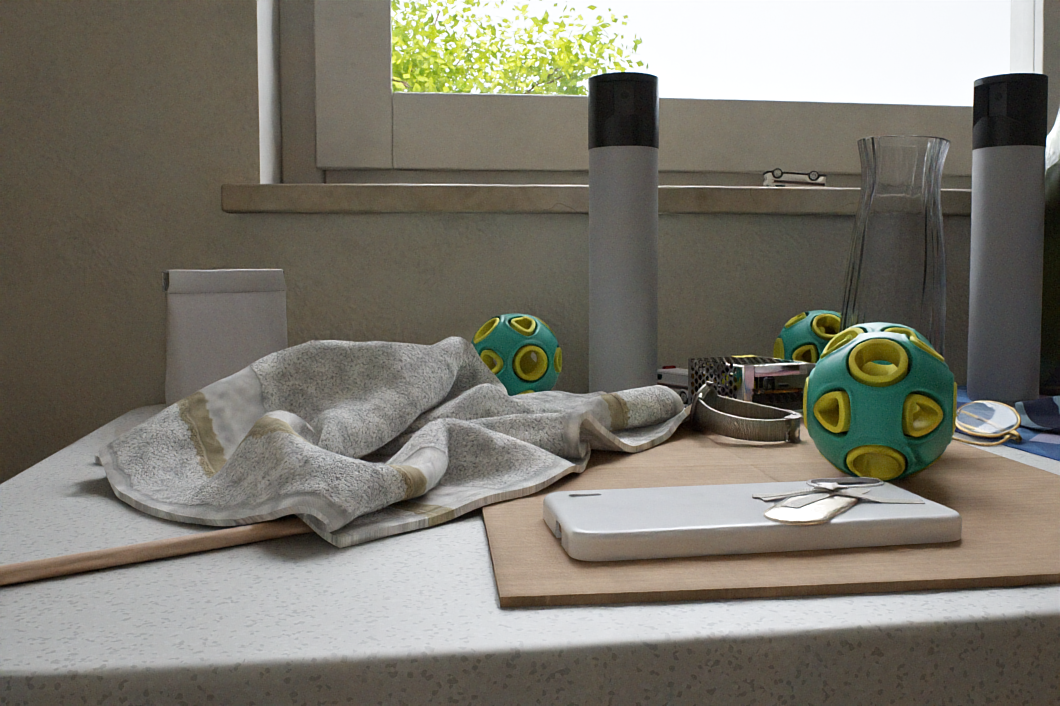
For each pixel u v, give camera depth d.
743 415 0.670
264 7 0.941
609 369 0.773
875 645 0.311
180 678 0.282
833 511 0.393
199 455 0.532
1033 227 0.768
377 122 1.082
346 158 1.080
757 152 1.145
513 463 0.502
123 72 0.872
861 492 0.426
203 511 0.437
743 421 0.615
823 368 0.502
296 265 0.906
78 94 0.868
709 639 0.306
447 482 0.500
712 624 0.315
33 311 0.876
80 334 0.883
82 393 0.887
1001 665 0.318
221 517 0.427
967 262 0.999
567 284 0.943
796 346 0.836
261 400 0.574
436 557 0.390
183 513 0.442
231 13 0.881
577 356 0.949
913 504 0.410
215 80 0.883
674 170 1.134
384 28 1.076
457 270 0.927
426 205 0.889
